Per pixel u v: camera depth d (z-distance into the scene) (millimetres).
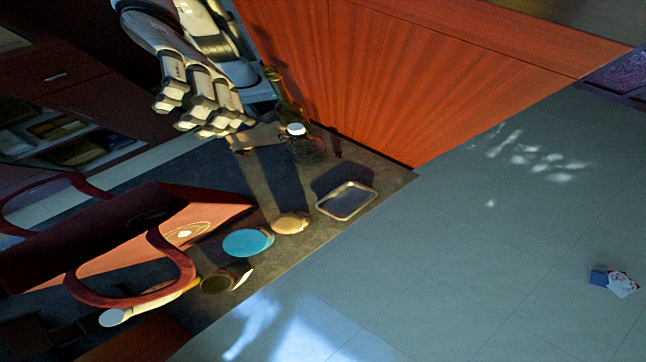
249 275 476
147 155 1550
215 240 505
